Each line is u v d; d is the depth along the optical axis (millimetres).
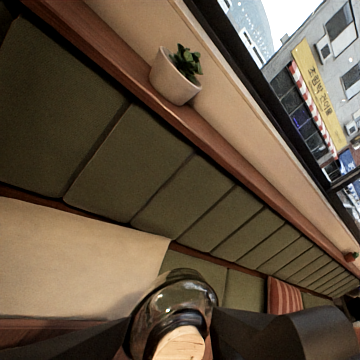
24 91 291
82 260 359
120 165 404
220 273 760
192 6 397
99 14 318
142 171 426
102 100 328
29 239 319
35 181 379
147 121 371
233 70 494
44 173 373
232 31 467
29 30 258
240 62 517
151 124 377
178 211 535
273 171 648
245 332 52
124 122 359
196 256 711
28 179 373
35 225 333
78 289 339
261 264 899
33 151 343
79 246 366
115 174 414
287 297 936
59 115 322
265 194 575
